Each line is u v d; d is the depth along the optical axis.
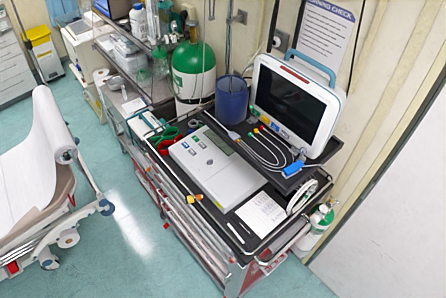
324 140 0.750
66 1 2.846
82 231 1.873
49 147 1.218
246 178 1.078
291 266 1.788
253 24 1.126
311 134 0.774
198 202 1.037
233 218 1.031
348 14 0.783
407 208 0.946
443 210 0.820
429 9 0.585
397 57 0.730
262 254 1.125
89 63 2.109
